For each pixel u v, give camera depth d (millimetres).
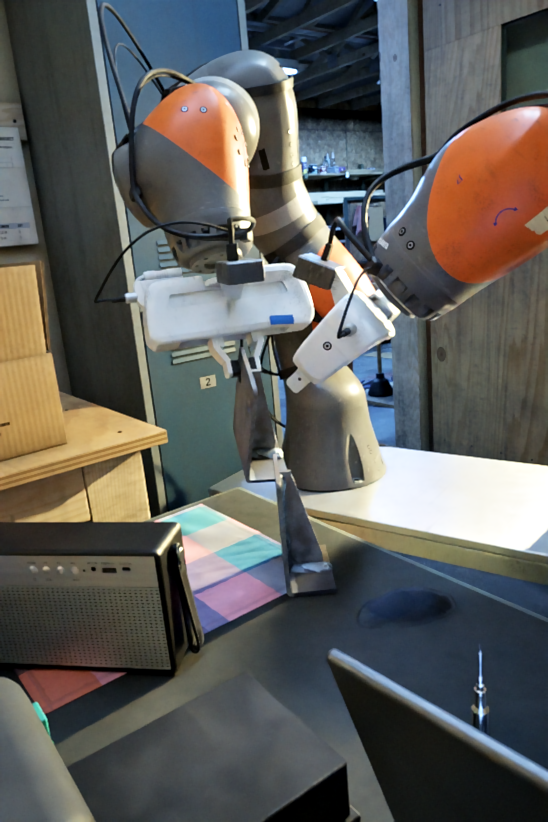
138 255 1376
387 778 223
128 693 543
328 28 6896
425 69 2376
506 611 608
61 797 294
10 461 837
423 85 2443
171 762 406
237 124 759
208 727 433
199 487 1563
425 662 548
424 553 1112
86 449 858
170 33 1344
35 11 1422
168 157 717
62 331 1750
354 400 1307
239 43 1446
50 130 1506
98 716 519
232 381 1575
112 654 564
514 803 165
